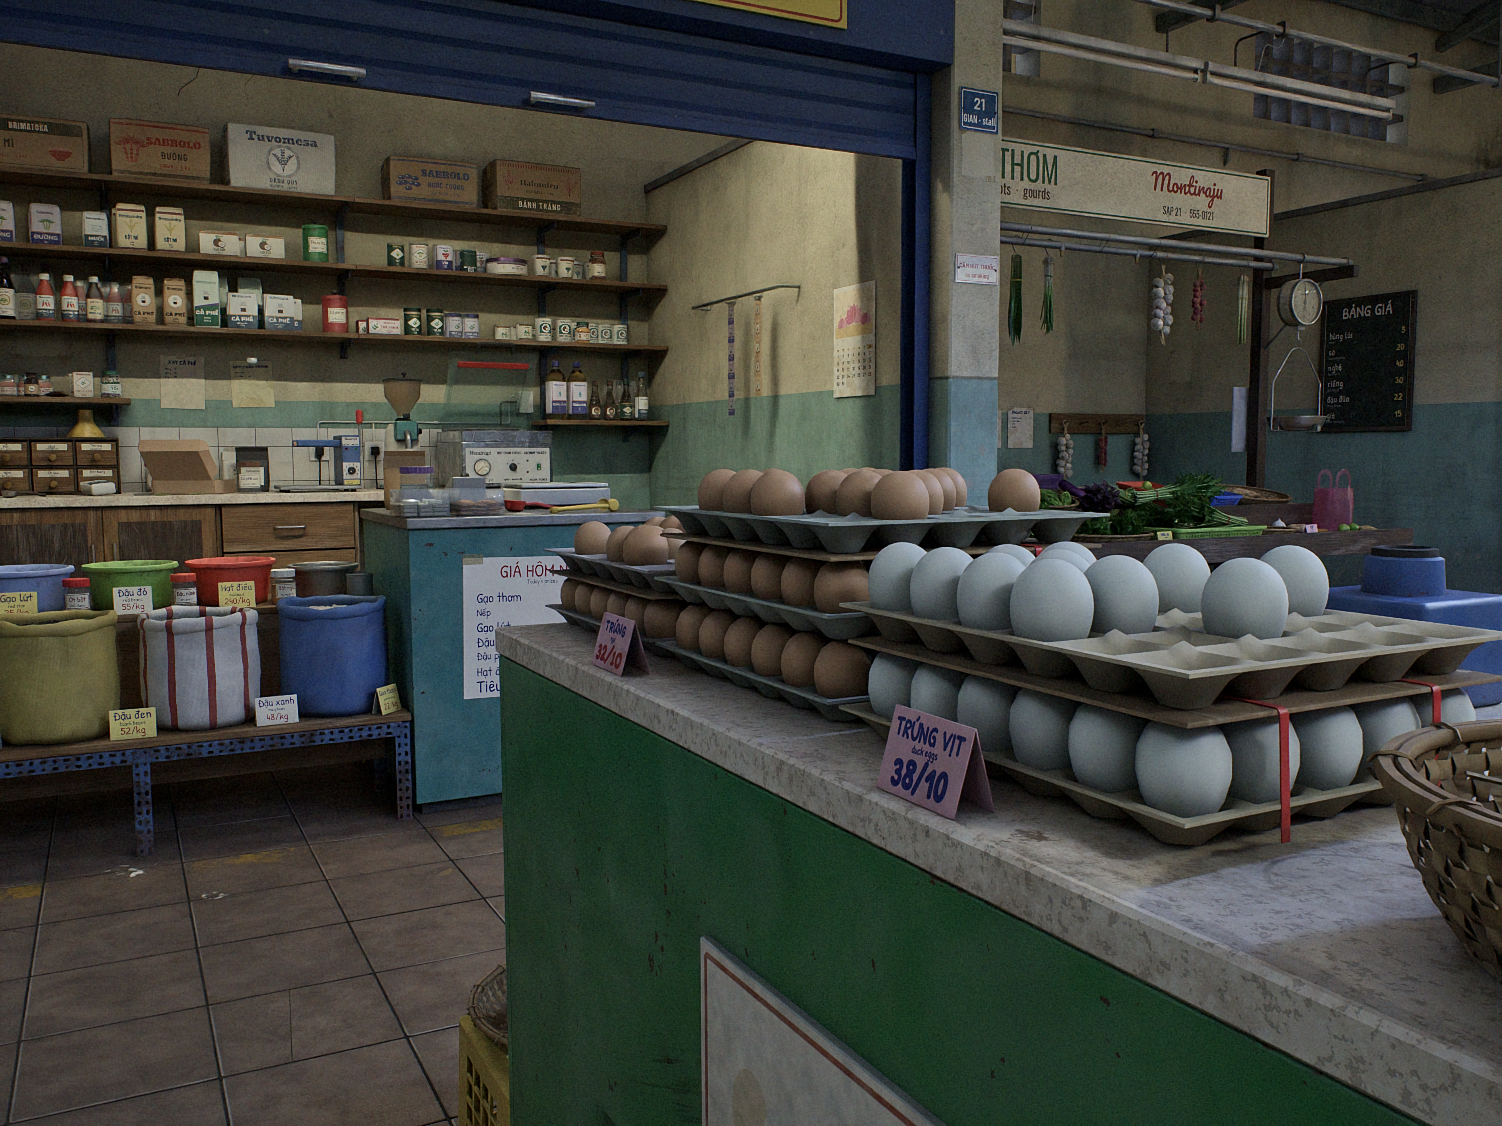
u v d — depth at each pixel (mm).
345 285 5439
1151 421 7709
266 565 3594
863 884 711
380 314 5519
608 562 1215
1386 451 6295
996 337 3947
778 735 848
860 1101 712
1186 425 7459
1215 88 7818
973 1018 623
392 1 3110
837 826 740
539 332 5644
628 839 1043
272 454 5342
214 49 2927
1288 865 578
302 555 4906
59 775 3293
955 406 3893
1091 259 7447
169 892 2843
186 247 5129
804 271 4739
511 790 1353
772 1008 805
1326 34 8260
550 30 3304
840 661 868
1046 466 7410
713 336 5471
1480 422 5854
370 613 3366
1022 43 4712
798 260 4775
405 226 5540
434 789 3436
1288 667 604
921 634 773
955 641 762
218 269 5193
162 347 5117
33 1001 2274
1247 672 607
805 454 4797
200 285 4961
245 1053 2077
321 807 3527
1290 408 6796
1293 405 6778
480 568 3447
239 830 3312
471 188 5408
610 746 1071
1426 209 6042
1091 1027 546
